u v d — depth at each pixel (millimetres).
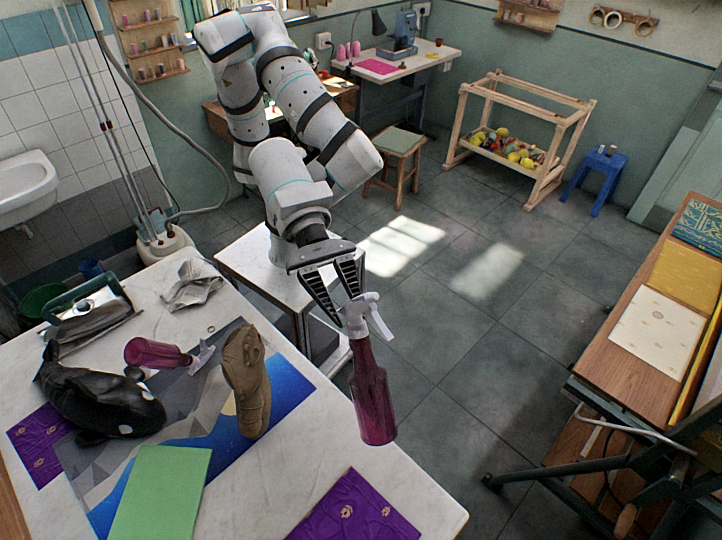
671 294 1223
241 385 741
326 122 769
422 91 3439
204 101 2379
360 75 2732
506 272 2468
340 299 2290
